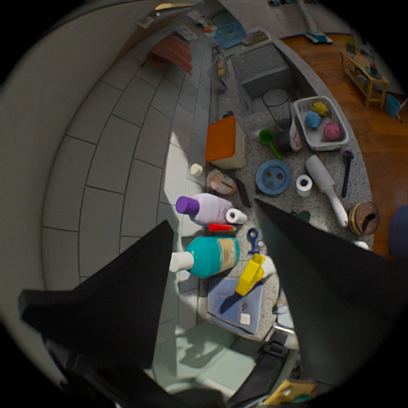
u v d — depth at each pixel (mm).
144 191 343
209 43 769
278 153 418
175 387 272
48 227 158
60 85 62
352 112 628
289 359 328
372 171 546
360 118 568
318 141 317
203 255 319
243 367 452
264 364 142
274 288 349
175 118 435
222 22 1182
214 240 372
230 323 366
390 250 317
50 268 144
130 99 298
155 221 363
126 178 305
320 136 311
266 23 814
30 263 79
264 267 277
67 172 193
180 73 458
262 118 473
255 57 562
